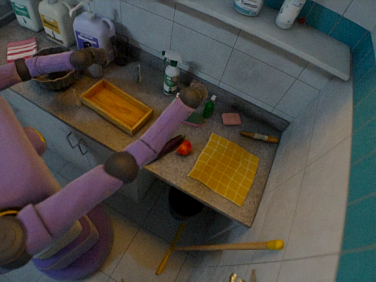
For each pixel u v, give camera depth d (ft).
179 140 3.226
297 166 2.473
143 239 5.236
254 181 3.188
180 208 5.687
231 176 3.158
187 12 3.050
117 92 3.540
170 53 3.156
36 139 2.064
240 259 2.625
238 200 2.979
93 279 4.623
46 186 1.700
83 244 3.873
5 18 4.332
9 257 1.295
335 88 2.461
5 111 1.860
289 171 2.626
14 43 3.840
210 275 3.405
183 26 3.248
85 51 2.536
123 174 1.863
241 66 3.292
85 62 2.523
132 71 3.957
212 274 3.338
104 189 1.777
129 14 3.527
